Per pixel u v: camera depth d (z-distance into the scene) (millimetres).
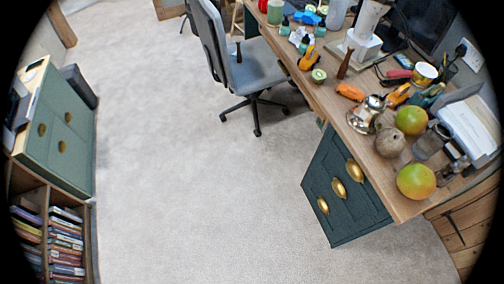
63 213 1059
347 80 844
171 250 1208
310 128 1640
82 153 1401
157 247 1215
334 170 933
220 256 1193
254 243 1227
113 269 1145
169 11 2455
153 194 1382
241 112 1728
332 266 1156
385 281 1102
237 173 1453
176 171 1465
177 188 1402
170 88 1879
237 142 1581
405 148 680
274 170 1462
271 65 1320
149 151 1549
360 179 745
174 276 1137
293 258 1183
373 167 646
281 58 1071
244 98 1806
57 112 1223
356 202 827
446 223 1126
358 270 1140
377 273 1127
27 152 890
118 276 1127
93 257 1174
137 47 2225
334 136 854
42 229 867
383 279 1108
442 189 603
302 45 898
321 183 1085
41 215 901
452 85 844
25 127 902
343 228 993
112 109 1767
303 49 904
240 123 1671
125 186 1410
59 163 1128
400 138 615
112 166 1488
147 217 1305
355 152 680
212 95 1827
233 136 1609
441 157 661
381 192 611
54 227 961
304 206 1334
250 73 1271
